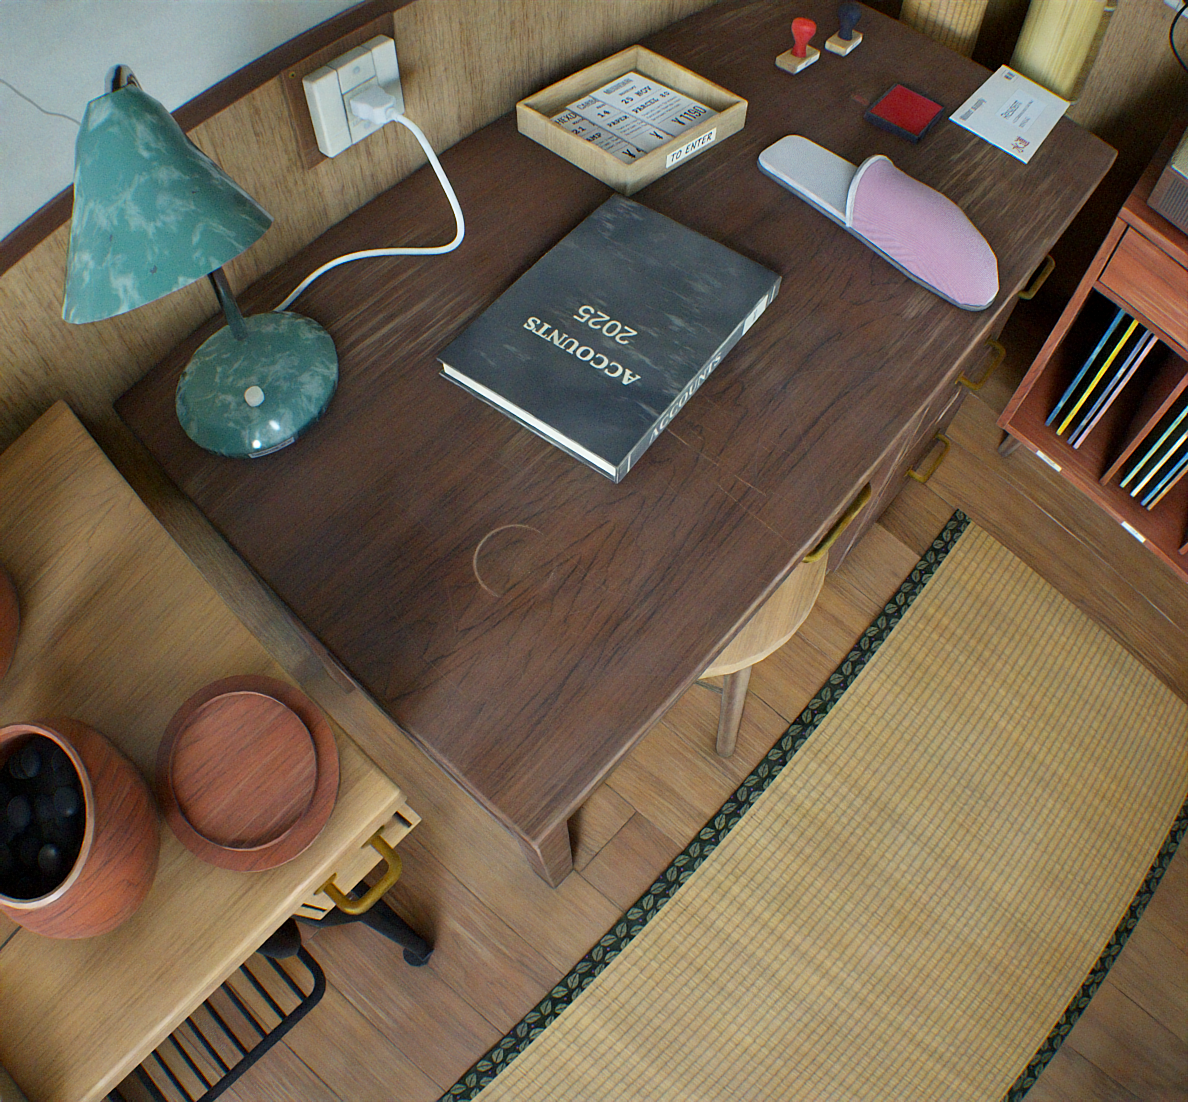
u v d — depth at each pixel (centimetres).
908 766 124.3
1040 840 118.7
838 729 126.8
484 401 66.4
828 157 78.5
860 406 67.0
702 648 58.4
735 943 113.4
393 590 59.9
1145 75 111.2
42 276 53.4
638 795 123.0
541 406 63.8
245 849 44.4
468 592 59.9
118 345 64.1
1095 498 132.5
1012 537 141.5
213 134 58.0
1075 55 92.1
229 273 69.5
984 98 87.5
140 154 34.4
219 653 51.3
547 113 81.5
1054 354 144.7
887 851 118.8
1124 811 120.0
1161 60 106.5
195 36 50.3
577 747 55.4
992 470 147.4
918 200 70.5
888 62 89.8
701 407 66.6
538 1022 108.2
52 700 49.5
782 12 94.0
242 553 61.0
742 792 122.8
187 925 44.0
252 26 53.6
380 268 72.7
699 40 89.8
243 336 65.7
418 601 59.5
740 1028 108.0
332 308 70.8
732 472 64.2
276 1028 95.0
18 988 41.0
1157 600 136.6
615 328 67.0
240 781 46.4
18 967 41.6
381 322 70.0
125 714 49.3
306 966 100.0
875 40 92.1
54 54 42.0
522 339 66.5
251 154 62.5
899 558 139.5
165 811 45.5
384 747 125.3
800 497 63.4
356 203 76.2
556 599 59.8
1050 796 121.7
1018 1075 102.6
